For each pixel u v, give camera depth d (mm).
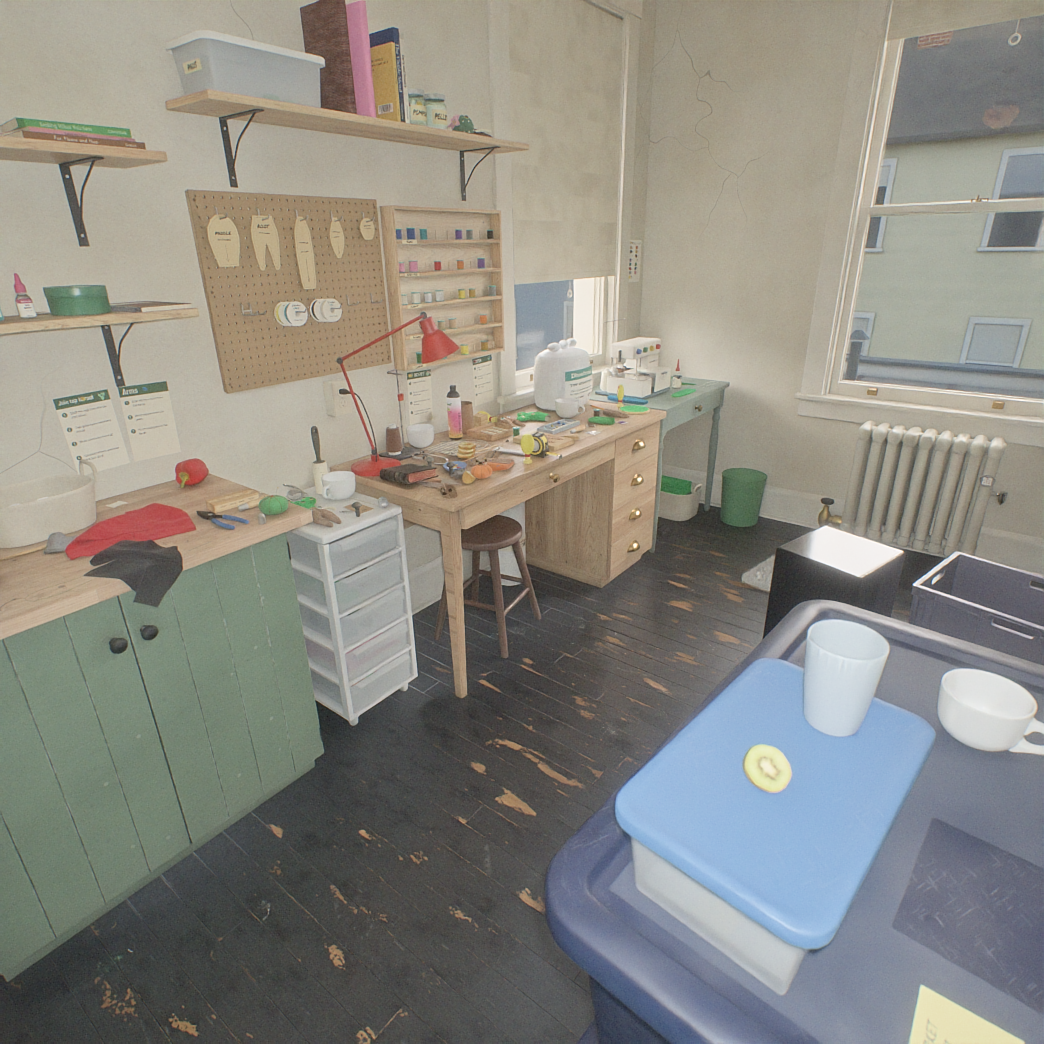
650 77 3331
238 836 1746
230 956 1449
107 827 1442
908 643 1089
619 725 2126
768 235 3255
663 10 3220
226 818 1690
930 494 2974
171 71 1640
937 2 2603
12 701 1237
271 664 1691
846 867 569
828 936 518
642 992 580
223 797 1668
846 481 3402
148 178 1654
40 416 1587
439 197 2417
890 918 650
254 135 1837
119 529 1498
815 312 3219
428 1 2187
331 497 2072
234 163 1786
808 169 3059
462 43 2339
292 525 1586
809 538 2300
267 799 1859
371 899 1571
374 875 1631
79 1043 1294
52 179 1501
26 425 1569
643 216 3585
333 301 2038
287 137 1913
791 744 711
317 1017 1332
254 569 1589
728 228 3359
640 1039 693
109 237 1616
